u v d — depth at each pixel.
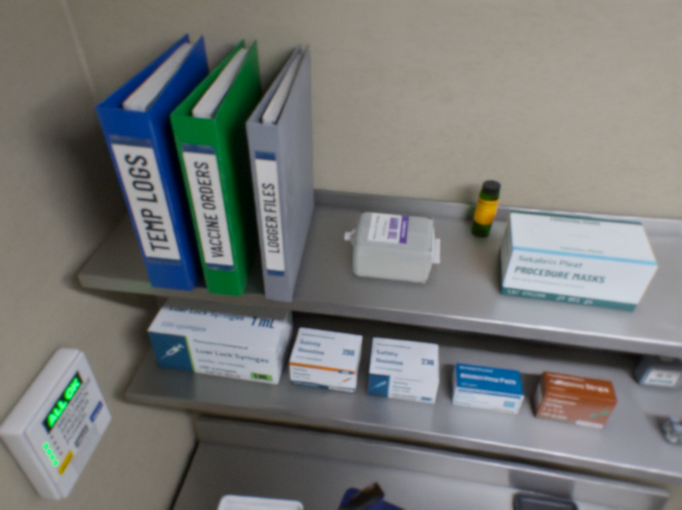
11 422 0.848
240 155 0.795
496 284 0.889
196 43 0.843
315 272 0.906
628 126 0.887
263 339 1.060
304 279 0.893
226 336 1.065
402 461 1.561
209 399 1.089
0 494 0.878
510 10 0.804
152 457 1.407
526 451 1.025
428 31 0.835
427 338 1.213
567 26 0.808
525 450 1.024
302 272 0.906
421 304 0.853
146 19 0.890
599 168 0.937
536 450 1.020
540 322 0.828
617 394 1.115
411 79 0.883
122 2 0.880
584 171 0.944
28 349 0.890
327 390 1.106
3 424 0.846
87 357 1.054
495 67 0.855
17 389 0.878
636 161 0.922
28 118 0.838
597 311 0.847
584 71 0.843
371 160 0.986
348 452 1.575
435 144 0.949
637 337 0.810
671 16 0.786
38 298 0.898
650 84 0.844
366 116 0.934
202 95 0.745
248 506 1.503
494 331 0.841
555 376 1.037
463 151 0.950
